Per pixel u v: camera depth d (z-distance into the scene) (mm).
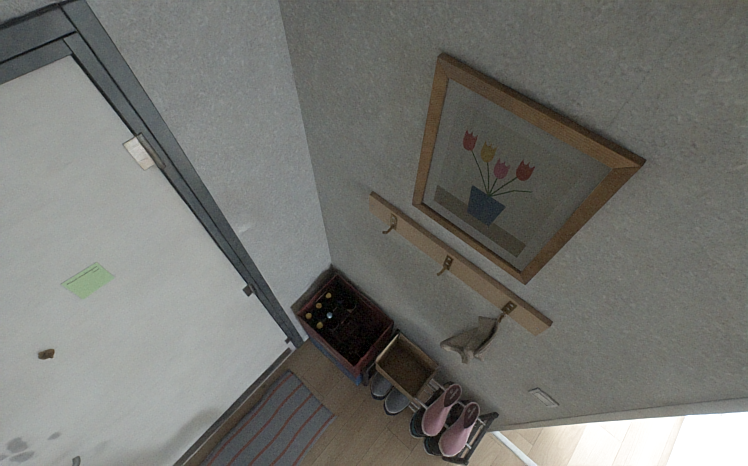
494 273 947
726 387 677
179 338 1273
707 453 1927
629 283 663
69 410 1064
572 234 647
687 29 385
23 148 607
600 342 838
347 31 720
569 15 446
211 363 1570
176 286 1099
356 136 956
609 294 716
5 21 510
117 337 1034
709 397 723
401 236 1173
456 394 1753
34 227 692
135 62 657
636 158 492
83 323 913
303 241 1565
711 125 425
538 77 523
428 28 591
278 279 1593
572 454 2112
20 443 995
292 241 1491
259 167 1074
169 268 1031
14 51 524
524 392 1350
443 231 980
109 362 1071
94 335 964
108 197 767
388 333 1922
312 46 828
